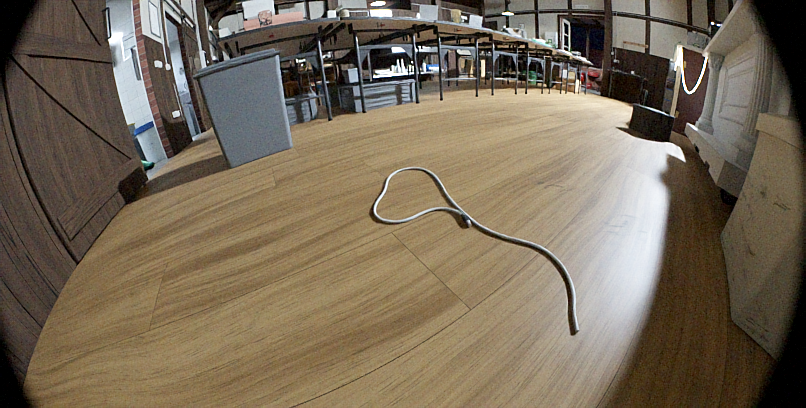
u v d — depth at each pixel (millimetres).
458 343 272
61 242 328
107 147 719
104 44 523
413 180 674
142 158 1856
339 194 644
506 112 1492
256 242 490
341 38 1893
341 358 267
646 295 247
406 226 497
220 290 367
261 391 219
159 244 506
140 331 258
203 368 231
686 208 398
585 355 212
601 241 379
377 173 738
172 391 185
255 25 1182
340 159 885
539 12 4713
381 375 245
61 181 346
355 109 1787
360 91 1652
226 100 834
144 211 737
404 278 379
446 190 610
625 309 244
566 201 514
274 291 368
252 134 980
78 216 439
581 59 2981
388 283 373
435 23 1559
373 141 1044
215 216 614
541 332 260
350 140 1100
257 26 1195
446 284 359
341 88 1888
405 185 653
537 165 706
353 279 386
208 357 249
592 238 391
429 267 394
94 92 546
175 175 1142
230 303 342
